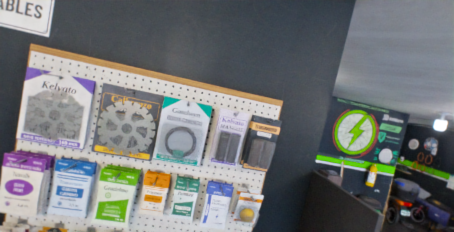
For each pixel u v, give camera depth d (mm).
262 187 919
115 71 799
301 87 926
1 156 798
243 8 861
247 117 791
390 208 5304
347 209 744
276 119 851
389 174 4781
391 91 2674
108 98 768
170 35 835
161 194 798
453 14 873
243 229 929
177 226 888
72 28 787
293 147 948
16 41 768
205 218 835
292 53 906
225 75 878
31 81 730
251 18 869
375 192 4779
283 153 944
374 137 4641
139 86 815
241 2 858
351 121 4531
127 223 775
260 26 877
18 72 778
